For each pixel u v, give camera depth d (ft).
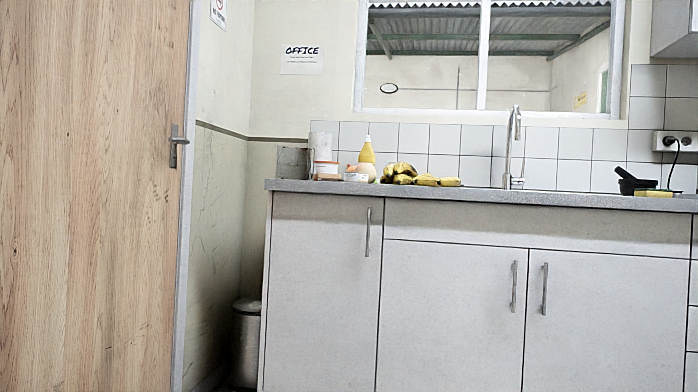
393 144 7.380
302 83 7.628
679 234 4.982
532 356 5.206
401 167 5.621
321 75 7.580
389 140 7.390
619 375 5.066
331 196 5.571
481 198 5.175
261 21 7.744
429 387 5.379
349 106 7.505
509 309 5.247
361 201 5.515
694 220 4.961
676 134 6.622
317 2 7.598
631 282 5.053
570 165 6.968
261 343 5.694
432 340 5.377
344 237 5.544
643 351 5.030
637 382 5.037
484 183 7.160
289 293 5.644
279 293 5.663
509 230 5.253
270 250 5.720
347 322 5.532
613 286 5.081
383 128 7.406
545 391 5.183
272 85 7.707
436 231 5.378
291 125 7.653
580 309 5.131
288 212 5.652
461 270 5.331
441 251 5.367
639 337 5.037
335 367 5.551
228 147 7.029
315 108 7.592
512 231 5.248
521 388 5.258
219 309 7.012
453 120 7.250
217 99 6.582
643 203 4.918
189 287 6.067
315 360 5.589
